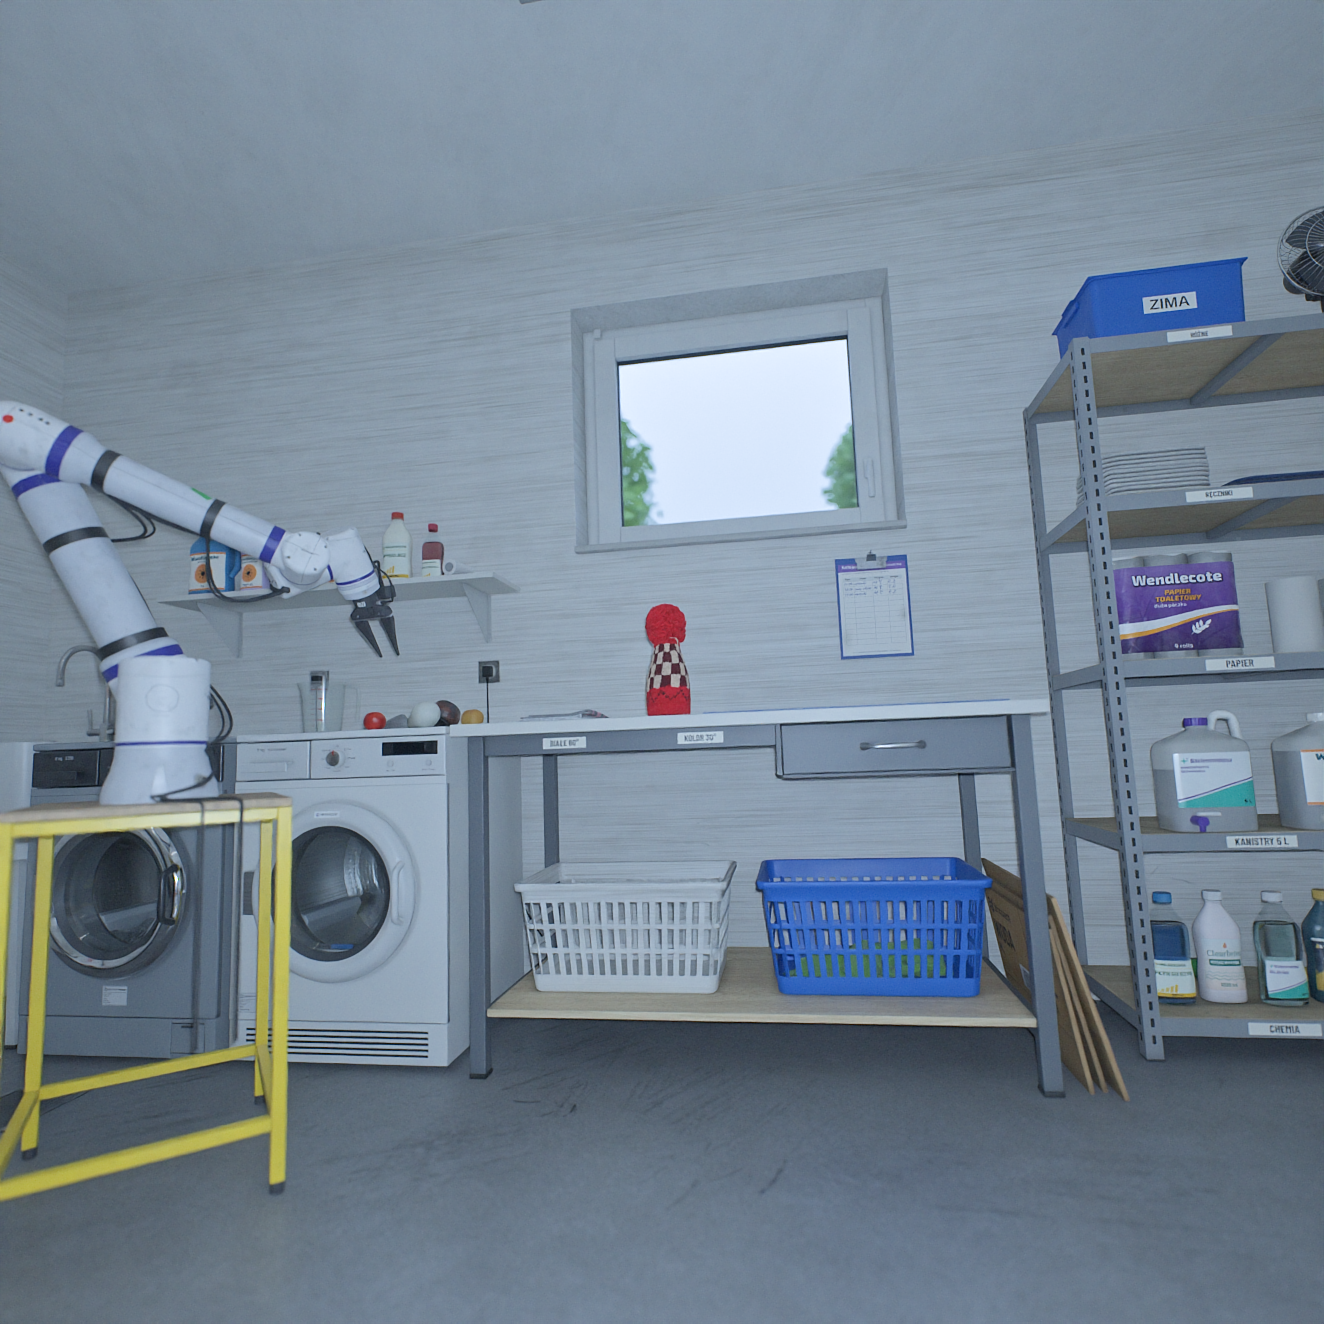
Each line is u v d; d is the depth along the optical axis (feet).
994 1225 3.990
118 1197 4.553
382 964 6.381
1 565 9.154
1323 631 7.371
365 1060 6.300
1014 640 7.818
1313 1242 3.767
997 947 7.537
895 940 6.066
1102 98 7.707
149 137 7.757
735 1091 5.664
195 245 9.382
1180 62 7.326
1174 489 6.642
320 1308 3.562
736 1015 5.814
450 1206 4.337
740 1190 4.390
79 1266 3.929
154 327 9.940
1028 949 5.589
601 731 6.222
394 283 9.434
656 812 8.219
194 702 5.066
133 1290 3.732
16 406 4.942
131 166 8.121
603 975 6.436
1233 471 7.654
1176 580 6.767
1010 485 7.988
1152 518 7.052
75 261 9.594
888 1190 4.337
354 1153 4.966
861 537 8.180
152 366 9.880
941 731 5.732
